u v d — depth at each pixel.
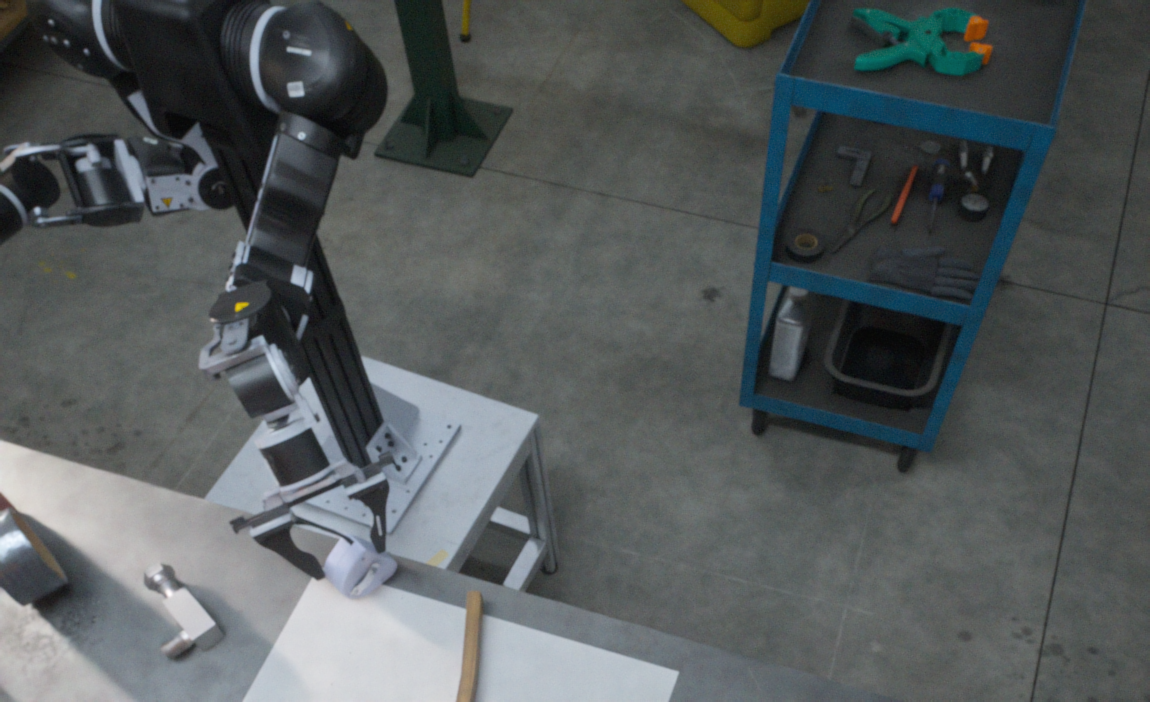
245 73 1.022
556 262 2.562
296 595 1.080
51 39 1.082
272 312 0.968
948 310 1.794
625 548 2.176
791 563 2.151
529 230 2.615
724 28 2.924
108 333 2.482
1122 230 2.575
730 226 2.608
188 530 1.120
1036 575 2.127
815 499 2.224
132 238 2.629
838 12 1.656
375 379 1.777
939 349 2.127
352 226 2.634
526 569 1.993
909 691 2.013
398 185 2.701
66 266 2.588
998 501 2.212
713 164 2.715
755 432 2.262
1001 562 2.143
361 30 3.006
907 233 1.914
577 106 2.832
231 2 1.015
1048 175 2.671
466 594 1.077
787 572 2.142
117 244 2.621
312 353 1.441
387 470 1.645
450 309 2.497
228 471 1.693
